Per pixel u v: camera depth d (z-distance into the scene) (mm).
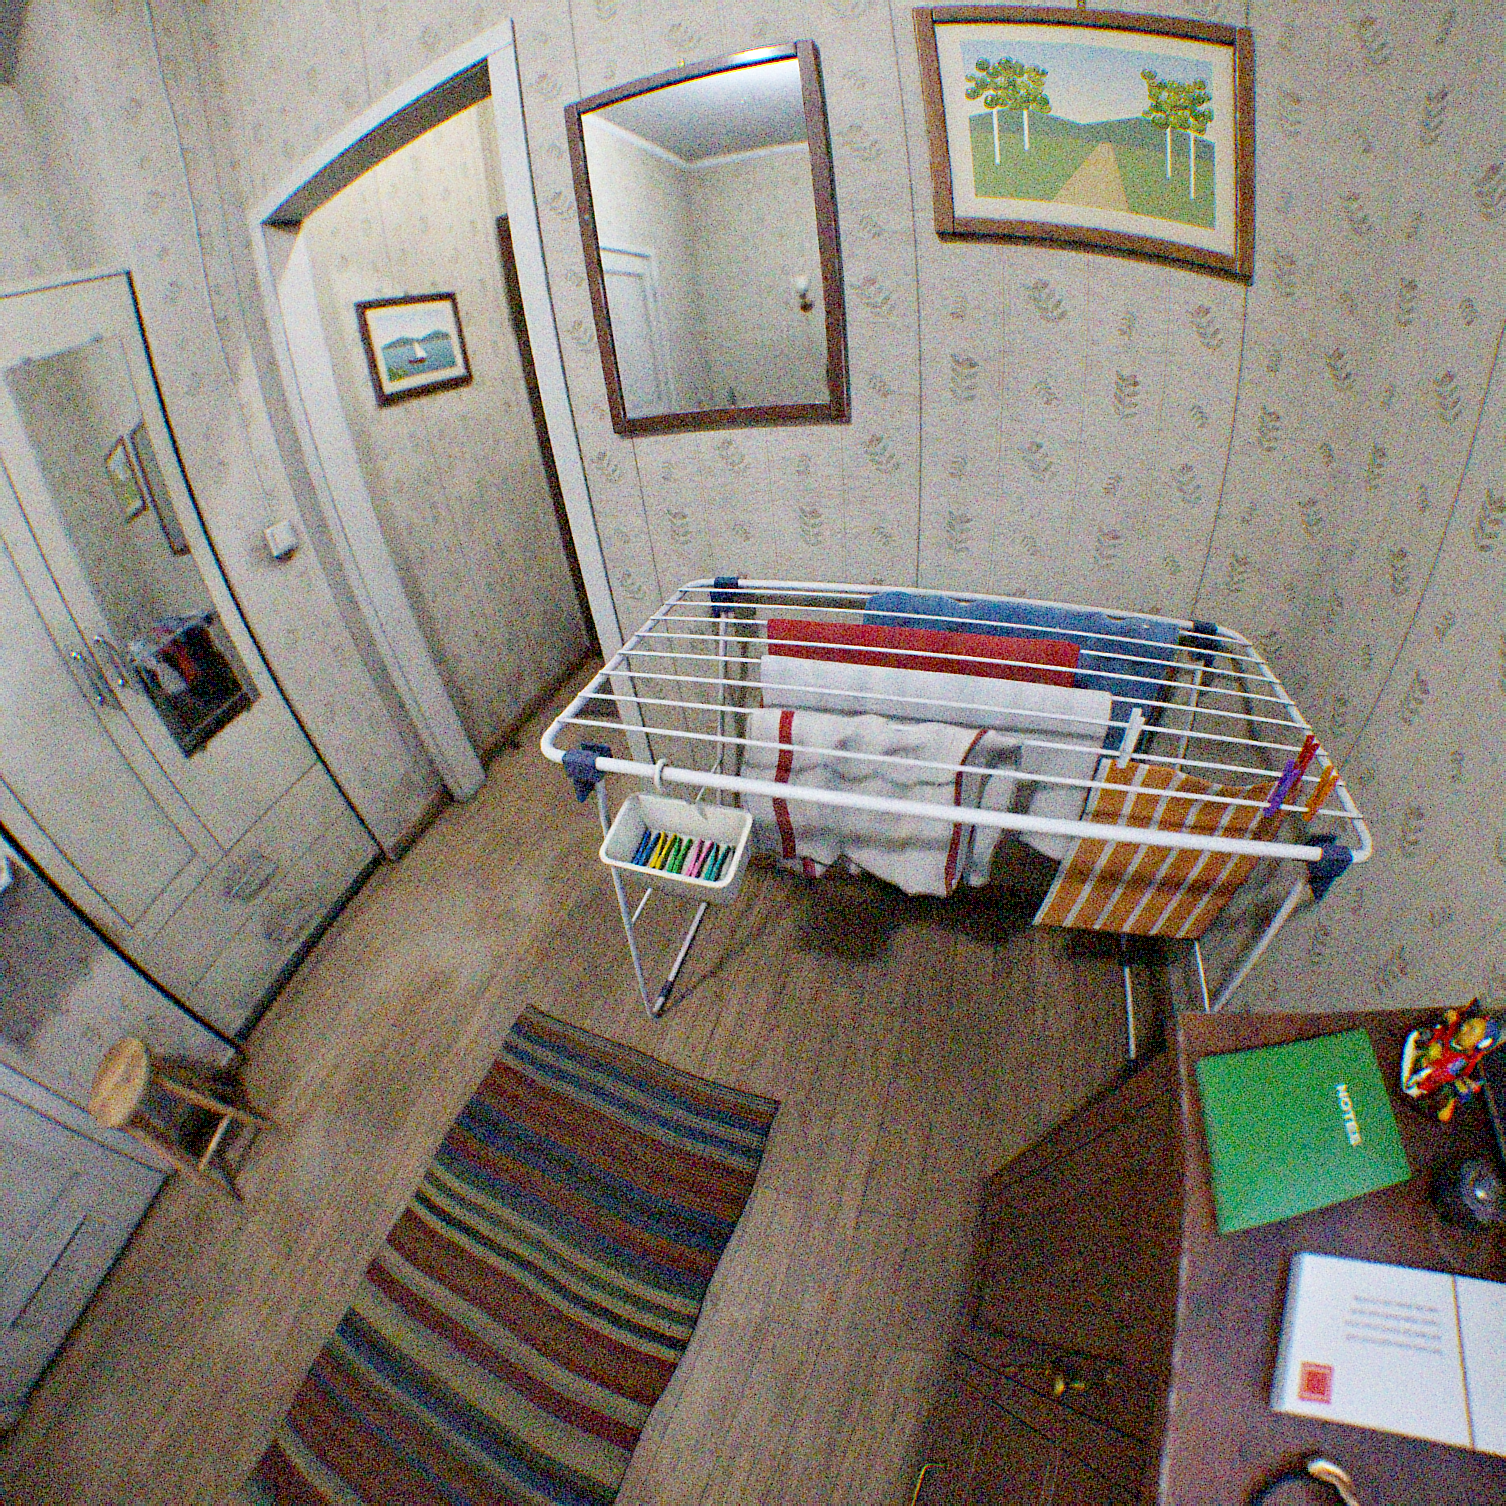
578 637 2694
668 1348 672
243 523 1084
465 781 1981
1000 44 360
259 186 666
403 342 1377
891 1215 869
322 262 995
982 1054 1119
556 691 2560
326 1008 1301
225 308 808
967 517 882
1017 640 761
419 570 1710
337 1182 897
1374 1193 183
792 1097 1104
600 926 1523
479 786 2058
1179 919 683
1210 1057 323
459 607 1923
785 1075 1148
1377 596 509
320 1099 1071
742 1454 492
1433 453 342
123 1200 613
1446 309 245
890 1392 571
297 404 1081
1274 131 290
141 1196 667
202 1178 713
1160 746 1009
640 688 1365
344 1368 528
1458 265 204
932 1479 352
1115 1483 134
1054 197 503
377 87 516
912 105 475
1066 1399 248
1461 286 212
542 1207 912
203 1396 368
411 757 1823
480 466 1878
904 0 350
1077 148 438
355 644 1536
